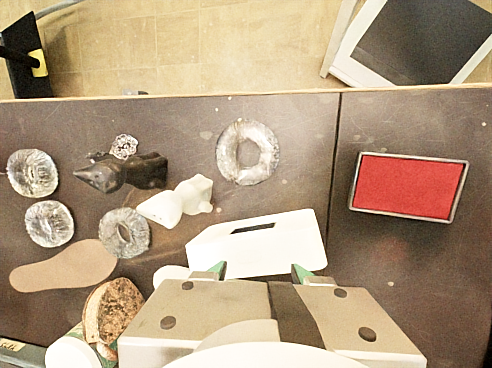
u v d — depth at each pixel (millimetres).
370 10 822
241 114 280
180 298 107
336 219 276
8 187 395
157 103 303
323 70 937
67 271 393
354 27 843
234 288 116
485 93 222
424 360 77
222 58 1116
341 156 262
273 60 1065
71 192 365
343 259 283
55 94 1381
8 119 368
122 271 369
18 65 1235
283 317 77
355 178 250
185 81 1180
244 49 1086
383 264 273
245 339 69
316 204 278
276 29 1038
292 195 283
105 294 311
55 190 372
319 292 114
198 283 120
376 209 252
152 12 1156
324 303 105
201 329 88
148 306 101
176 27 1142
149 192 331
